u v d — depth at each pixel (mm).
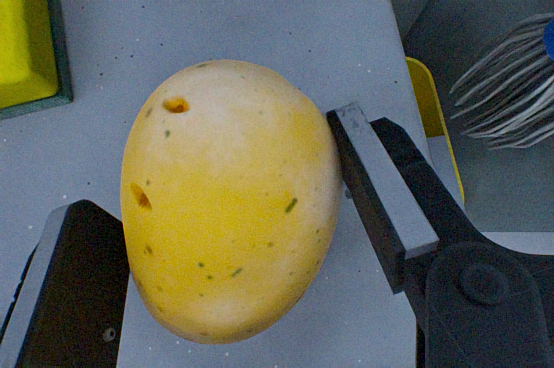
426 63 788
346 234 149
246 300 62
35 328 53
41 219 150
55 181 153
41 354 53
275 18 172
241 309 64
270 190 53
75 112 160
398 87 164
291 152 54
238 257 55
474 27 599
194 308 63
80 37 169
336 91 163
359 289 144
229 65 59
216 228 52
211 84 54
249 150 51
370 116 161
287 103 57
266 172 52
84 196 152
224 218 52
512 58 477
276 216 55
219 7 173
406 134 61
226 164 50
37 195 152
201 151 50
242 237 54
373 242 64
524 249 562
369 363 138
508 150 562
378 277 145
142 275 66
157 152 53
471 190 686
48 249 64
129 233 63
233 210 52
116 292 74
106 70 165
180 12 172
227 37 169
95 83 164
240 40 169
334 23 171
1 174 154
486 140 614
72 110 161
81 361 59
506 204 588
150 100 59
